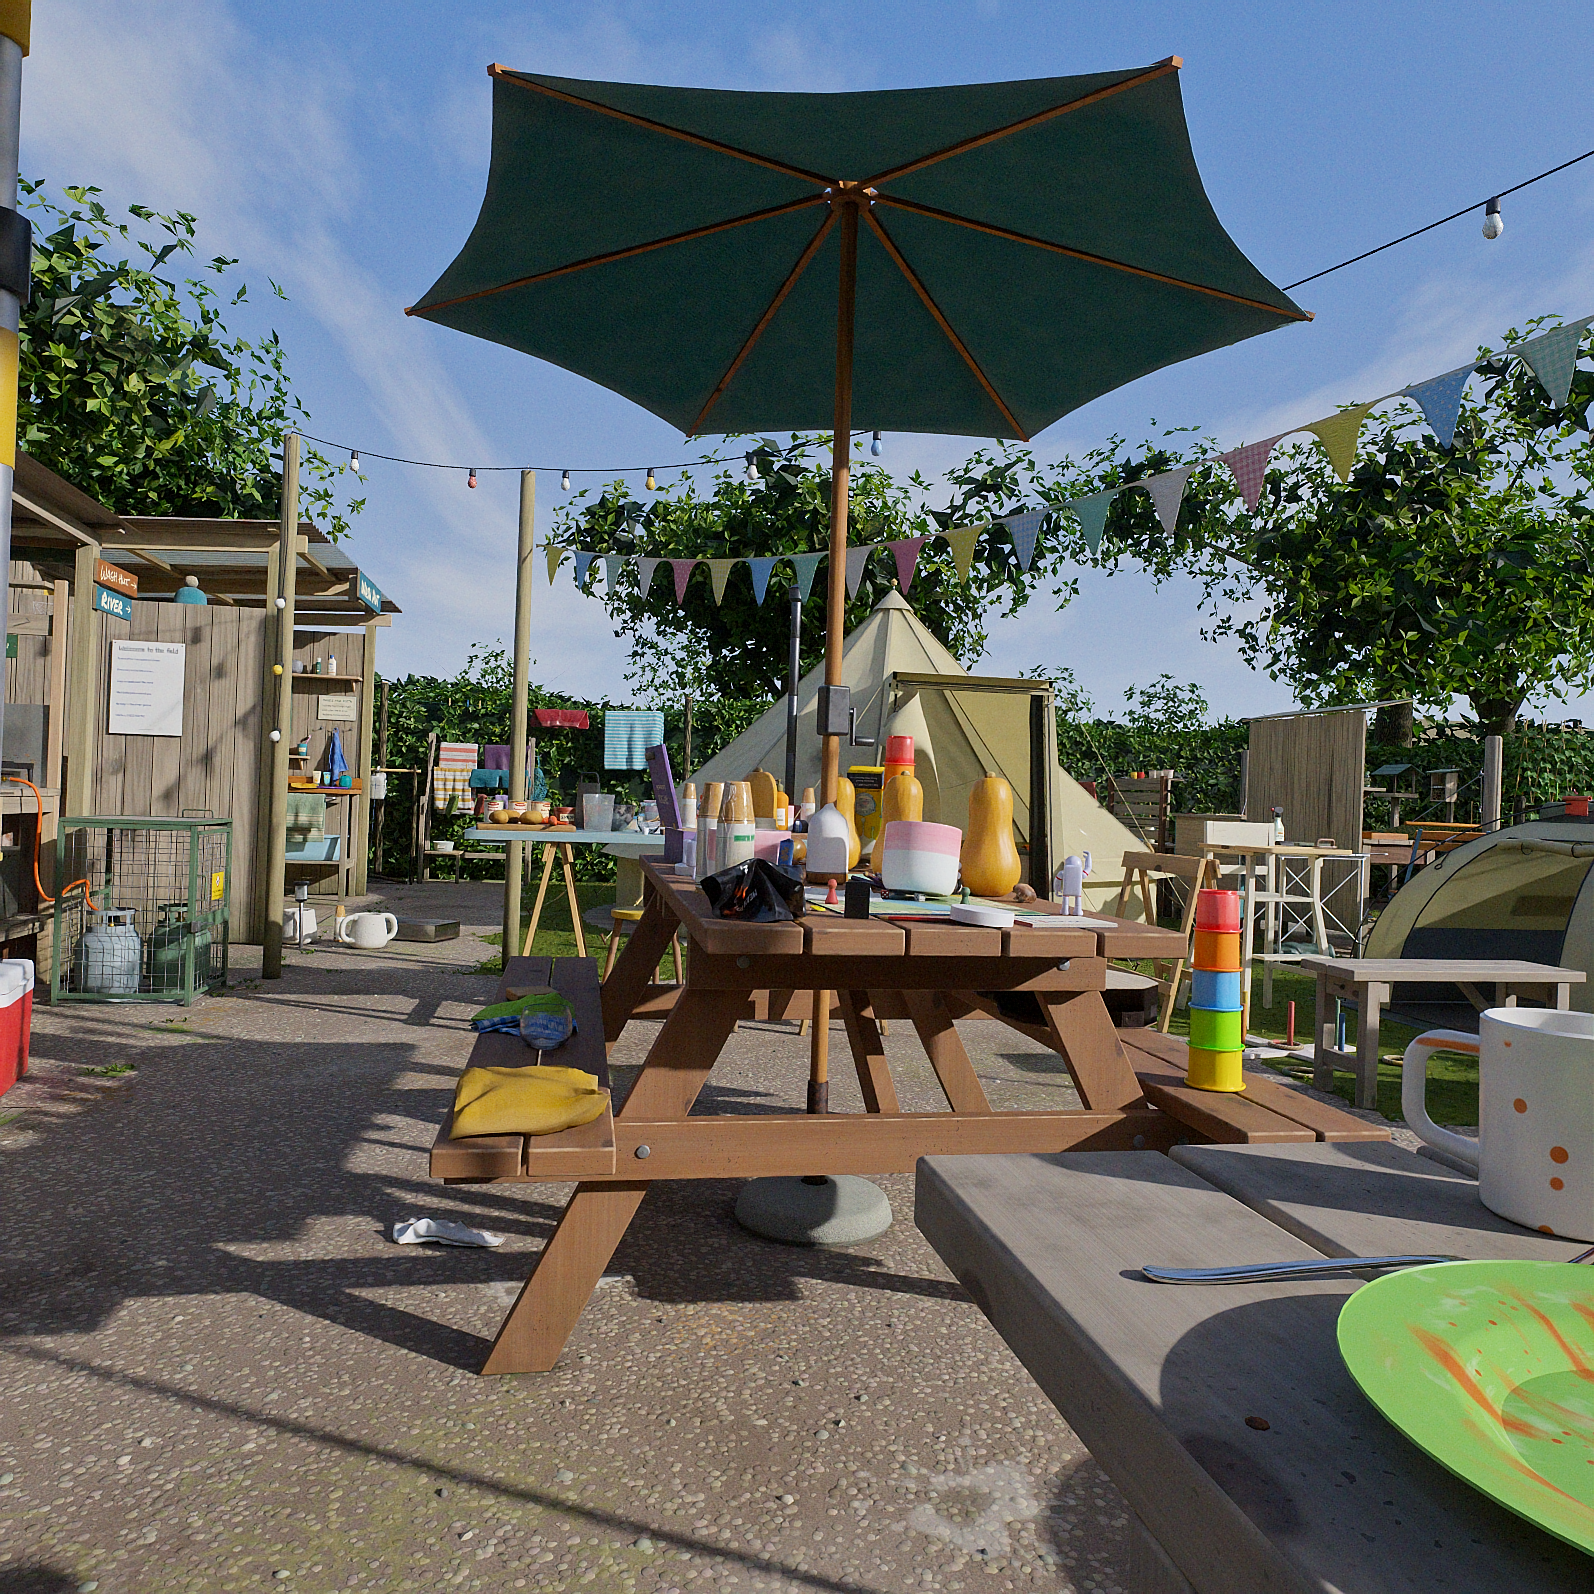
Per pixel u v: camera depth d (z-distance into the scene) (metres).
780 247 2.683
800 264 2.751
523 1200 2.571
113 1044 3.899
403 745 11.085
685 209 2.416
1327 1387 0.369
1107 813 8.023
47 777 4.968
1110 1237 0.491
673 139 2.090
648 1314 2.033
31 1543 1.373
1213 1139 1.990
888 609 8.648
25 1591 1.293
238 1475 1.521
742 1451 1.620
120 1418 1.645
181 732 6.250
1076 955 1.683
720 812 1.800
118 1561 1.347
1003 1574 1.381
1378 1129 1.788
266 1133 2.986
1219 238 2.161
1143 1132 1.966
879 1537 1.442
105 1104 3.182
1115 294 2.590
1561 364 2.752
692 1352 1.901
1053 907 2.080
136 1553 1.362
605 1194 1.836
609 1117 1.699
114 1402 1.686
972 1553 1.418
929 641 8.548
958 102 1.812
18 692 6.116
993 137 2.049
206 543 6.295
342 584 7.794
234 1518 1.433
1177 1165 0.594
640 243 2.554
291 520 5.285
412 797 10.694
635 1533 1.433
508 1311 2.025
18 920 4.712
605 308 2.744
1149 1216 0.518
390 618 9.268
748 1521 1.464
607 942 6.966
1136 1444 0.358
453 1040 4.150
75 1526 1.407
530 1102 1.601
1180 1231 0.501
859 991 2.209
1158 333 2.667
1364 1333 0.365
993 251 2.590
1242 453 3.283
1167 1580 0.339
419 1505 1.472
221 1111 3.167
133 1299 2.018
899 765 2.855
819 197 2.537
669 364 3.028
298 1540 1.396
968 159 2.196
